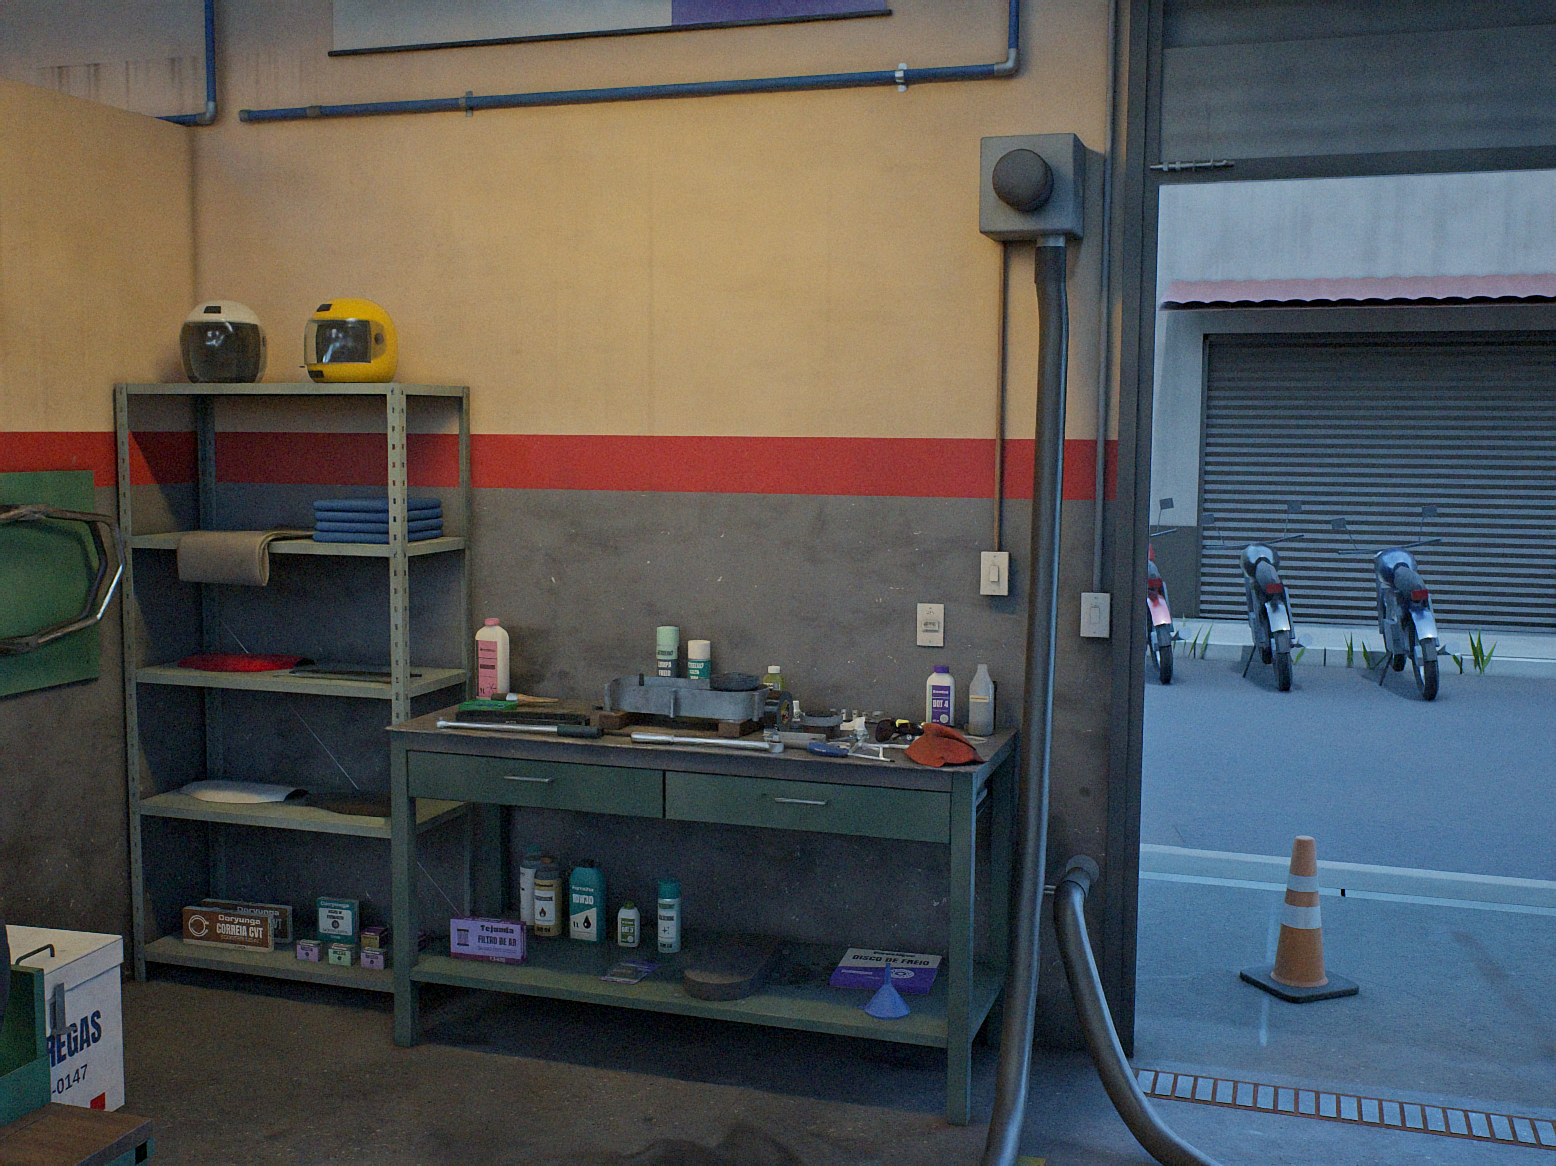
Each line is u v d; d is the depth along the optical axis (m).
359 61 4.853
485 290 4.792
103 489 4.747
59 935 3.999
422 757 4.326
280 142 4.962
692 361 4.610
